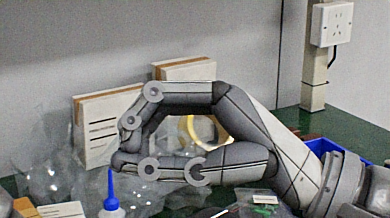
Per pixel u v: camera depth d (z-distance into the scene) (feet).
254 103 1.579
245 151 1.531
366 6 5.068
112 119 3.789
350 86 5.263
